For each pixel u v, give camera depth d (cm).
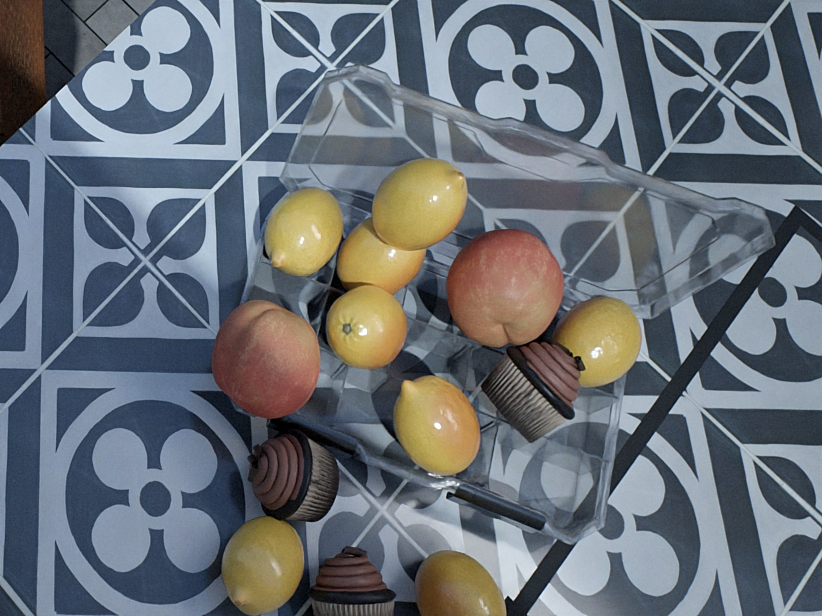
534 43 86.7
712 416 75.9
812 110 85.1
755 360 77.5
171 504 72.8
